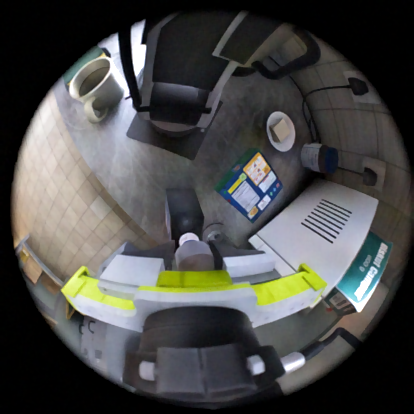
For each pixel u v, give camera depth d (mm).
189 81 64
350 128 197
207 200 299
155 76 54
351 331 162
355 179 282
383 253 108
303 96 257
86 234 972
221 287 51
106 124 165
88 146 165
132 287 55
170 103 82
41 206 603
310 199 340
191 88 77
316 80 177
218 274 57
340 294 149
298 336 335
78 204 848
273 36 58
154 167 235
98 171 194
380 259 108
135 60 116
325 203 295
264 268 85
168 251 104
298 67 95
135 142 203
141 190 242
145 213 262
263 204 309
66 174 697
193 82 65
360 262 150
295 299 58
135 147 207
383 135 94
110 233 1077
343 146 264
